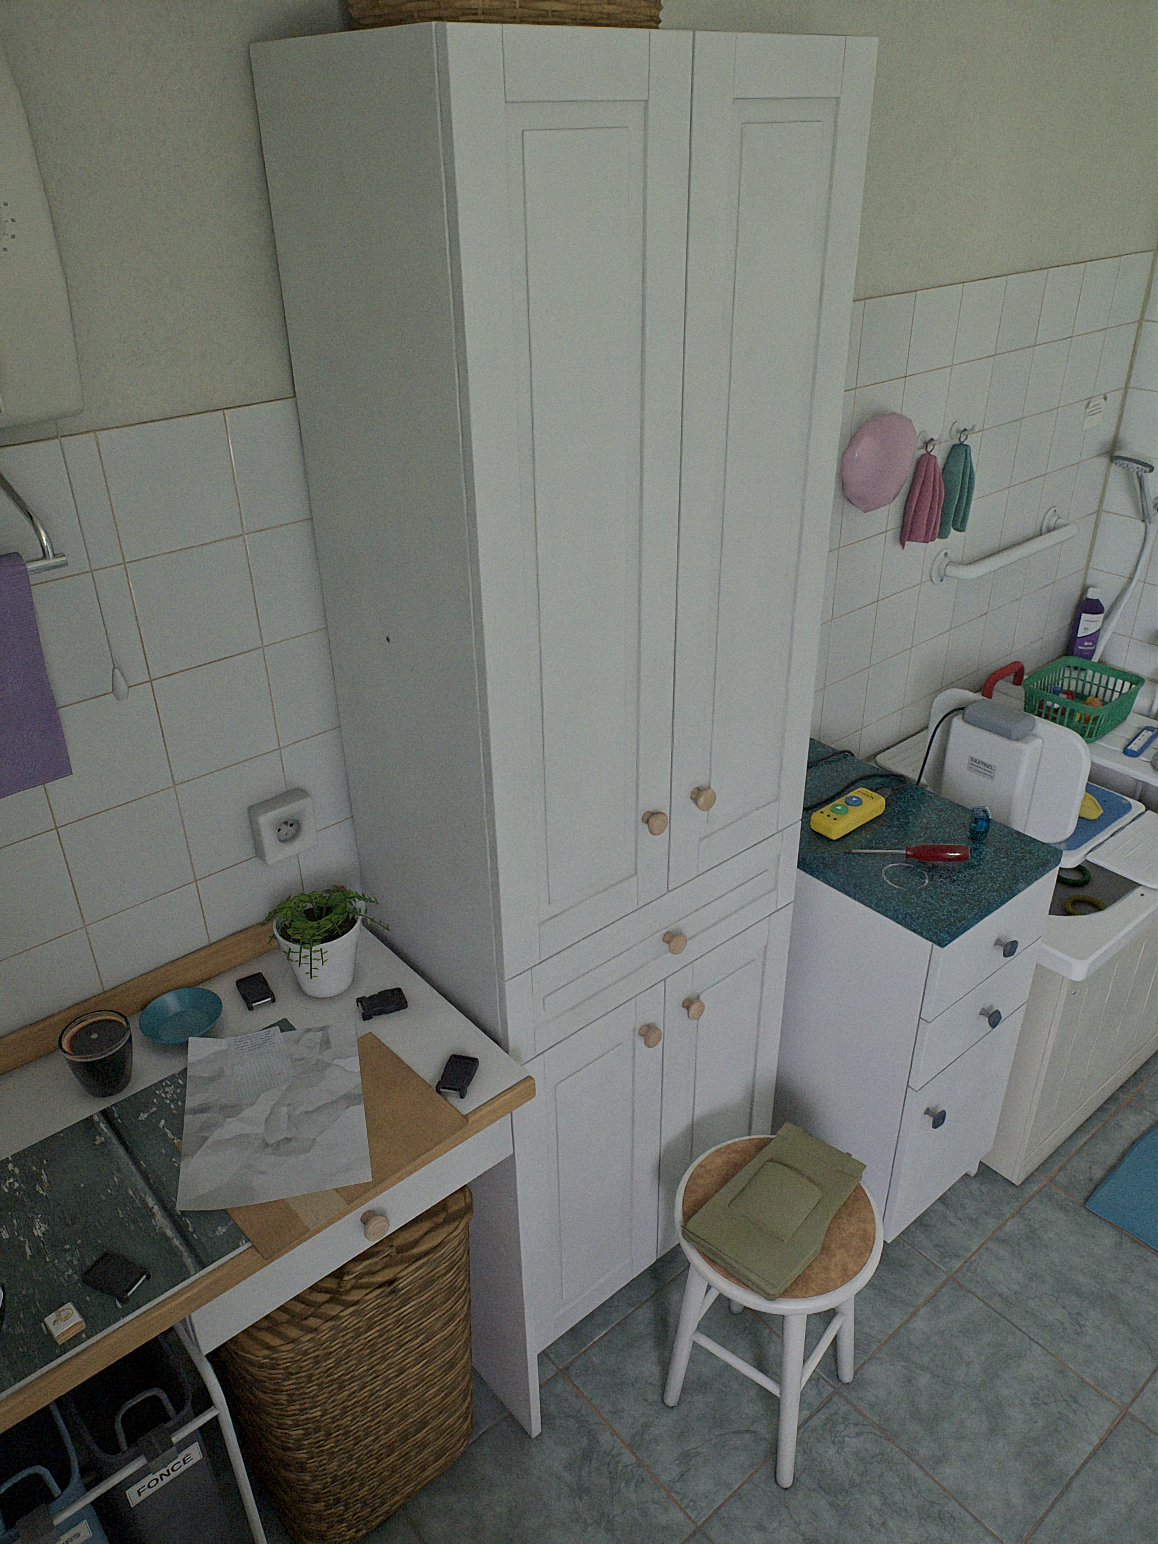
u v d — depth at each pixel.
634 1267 2.011
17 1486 1.633
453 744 1.371
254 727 1.529
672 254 1.209
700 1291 1.753
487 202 1.046
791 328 1.374
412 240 1.095
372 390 1.242
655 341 1.239
